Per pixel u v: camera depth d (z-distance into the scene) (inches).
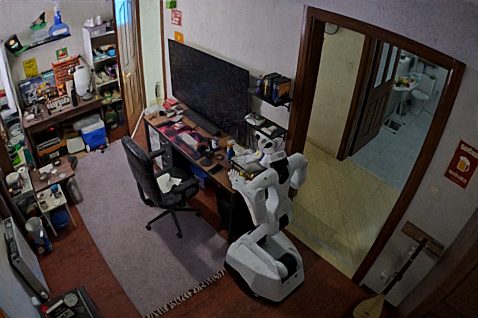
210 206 132.80
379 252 87.24
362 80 133.35
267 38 93.47
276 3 84.69
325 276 104.07
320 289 99.52
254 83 106.47
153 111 147.28
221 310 92.97
